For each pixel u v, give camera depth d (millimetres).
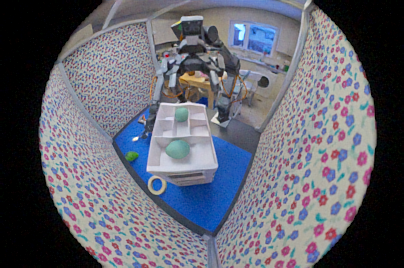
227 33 1858
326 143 80
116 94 535
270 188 208
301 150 151
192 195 433
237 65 403
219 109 661
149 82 780
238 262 76
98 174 178
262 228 124
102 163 255
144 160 536
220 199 421
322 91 101
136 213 196
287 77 322
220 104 625
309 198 71
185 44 151
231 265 77
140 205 264
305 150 137
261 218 155
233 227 241
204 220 354
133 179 452
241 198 378
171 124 351
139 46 470
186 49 163
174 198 417
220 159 558
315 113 127
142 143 613
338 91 51
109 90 460
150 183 432
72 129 127
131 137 643
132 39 374
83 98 270
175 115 353
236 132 681
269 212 145
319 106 114
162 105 364
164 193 428
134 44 421
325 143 82
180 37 158
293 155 177
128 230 102
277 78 1773
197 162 297
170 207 386
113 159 410
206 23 1781
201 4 1022
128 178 400
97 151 275
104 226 55
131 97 683
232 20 1504
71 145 97
